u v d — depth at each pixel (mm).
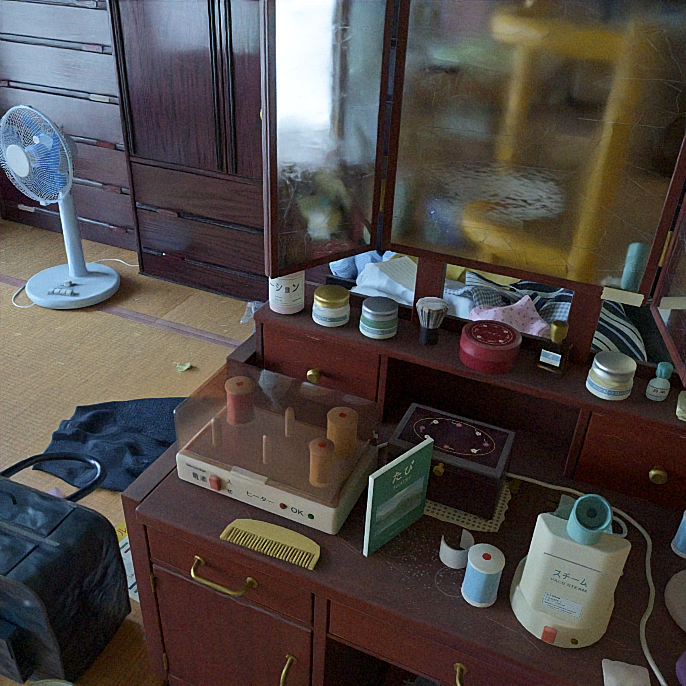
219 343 2371
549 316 1849
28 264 2844
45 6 2584
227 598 917
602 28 741
